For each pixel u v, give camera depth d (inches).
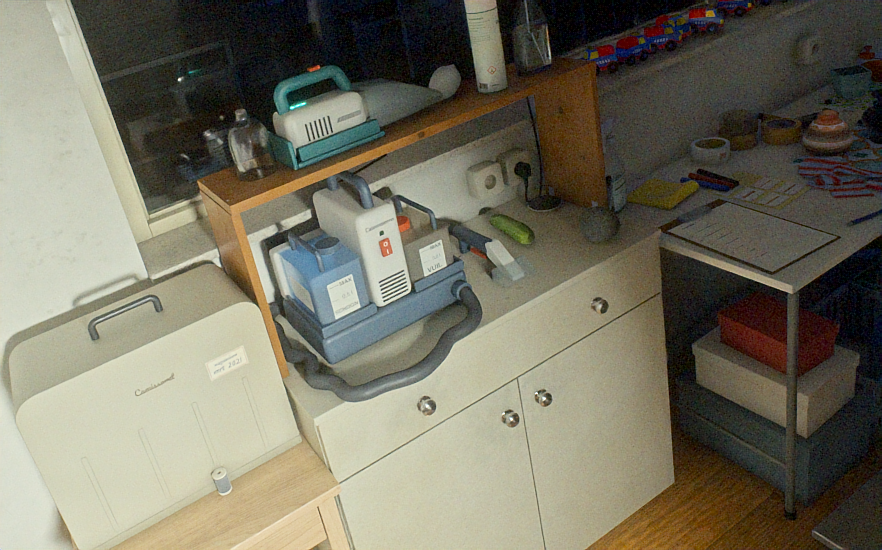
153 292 53.76
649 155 83.37
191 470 50.67
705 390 77.55
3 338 53.46
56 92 51.19
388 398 52.13
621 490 69.10
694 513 72.64
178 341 47.84
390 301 55.14
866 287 87.30
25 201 51.93
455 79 59.60
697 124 86.21
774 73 91.12
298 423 55.31
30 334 54.34
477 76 59.72
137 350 46.60
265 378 51.82
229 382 50.46
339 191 57.62
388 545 55.70
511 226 65.88
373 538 54.74
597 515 68.17
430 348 53.71
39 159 51.71
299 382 53.41
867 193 67.15
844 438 70.89
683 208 72.62
